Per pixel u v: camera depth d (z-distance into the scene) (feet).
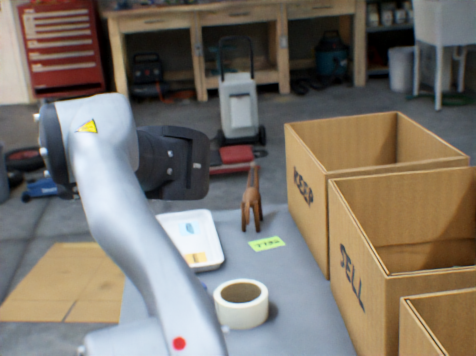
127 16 18.708
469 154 13.529
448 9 15.903
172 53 21.324
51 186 12.703
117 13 18.430
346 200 3.967
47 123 1.559
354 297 3.458
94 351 1.076
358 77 20.050
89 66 19.635
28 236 11.169
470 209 4.046
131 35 20.987
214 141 15.716
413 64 18.799
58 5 18.931
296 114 17.554
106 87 20.508
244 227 5.098
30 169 14.380
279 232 5.069
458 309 2.644
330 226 3.995
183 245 4.942
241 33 21.327
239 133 14.904
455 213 4.049
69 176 1.608
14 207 12.512
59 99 21.463
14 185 13.452
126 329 1.129
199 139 2.420
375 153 5.365
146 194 2.298
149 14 18.752
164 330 1.093
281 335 3.756
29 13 18.926
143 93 19.747
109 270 9.743
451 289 2.813
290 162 5.108
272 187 12.542
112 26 18.759
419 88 19.376
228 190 12.558
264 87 21.023
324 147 5.284
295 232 5.049
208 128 16.855
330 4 19.185
